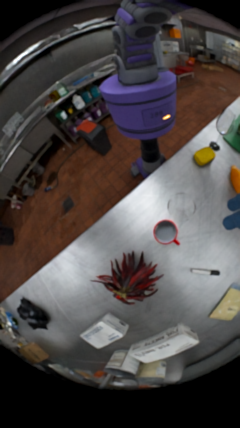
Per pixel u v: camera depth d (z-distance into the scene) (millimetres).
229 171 442
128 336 301
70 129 1783
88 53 1129
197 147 519
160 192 500
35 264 1529
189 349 173
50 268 507
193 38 1485
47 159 2222
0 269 1778
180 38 1178
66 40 643
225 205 408
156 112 398
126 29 96
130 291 266
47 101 1402
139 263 394
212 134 519
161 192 499
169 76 317
